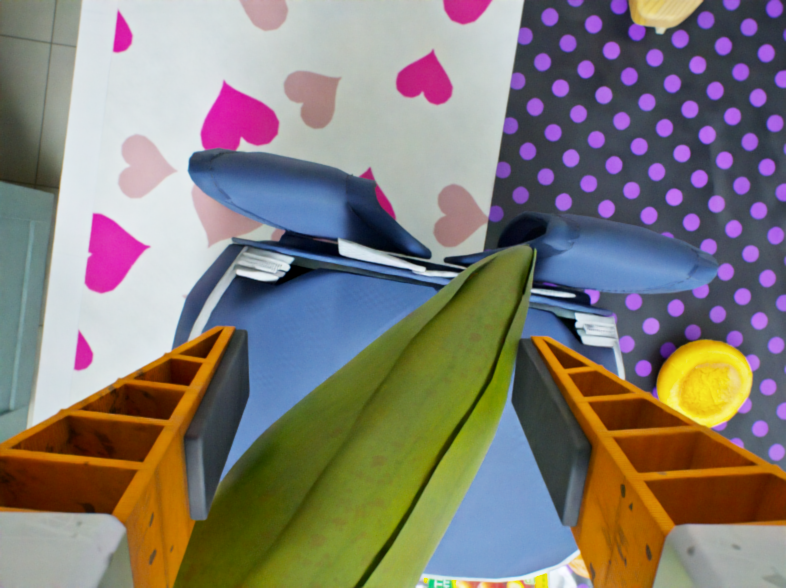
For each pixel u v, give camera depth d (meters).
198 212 0.544
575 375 0.093
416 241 0.223
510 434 0.242
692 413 0.531
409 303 0.229
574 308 0.245
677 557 0.054
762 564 0.052
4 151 1.375
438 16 0.538
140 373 0.086
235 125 0.540
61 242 0.546
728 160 0.550
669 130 0.548
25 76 1.366
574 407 0.084
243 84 0.538
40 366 0.552
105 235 0.543
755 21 0.543
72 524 0.052
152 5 0.532
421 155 0.545
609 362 0.261
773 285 0.559
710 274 0.223
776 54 0.545
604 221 0.228
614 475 0.071
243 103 0.539
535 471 0.250
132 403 0.084
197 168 0.218
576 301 0.263
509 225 0.322
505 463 0.245
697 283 0.224
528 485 0.252
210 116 0.539
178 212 0.543
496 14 0.539
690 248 0.235
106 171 0.540
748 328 0.561
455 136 0.545
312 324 0.237
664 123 0.547
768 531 0.056
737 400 0.526
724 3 0.542
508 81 0.542
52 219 1.387
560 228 0.207
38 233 1.245
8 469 0.066
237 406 0.098
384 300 0.231
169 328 0.550
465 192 0.548
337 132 0.542
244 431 0.253
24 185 1.381
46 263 1.393
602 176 0.549
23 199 1.176
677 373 0.526
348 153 0.543
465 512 0.258
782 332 0.562
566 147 0.546
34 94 1.369
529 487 0.253
